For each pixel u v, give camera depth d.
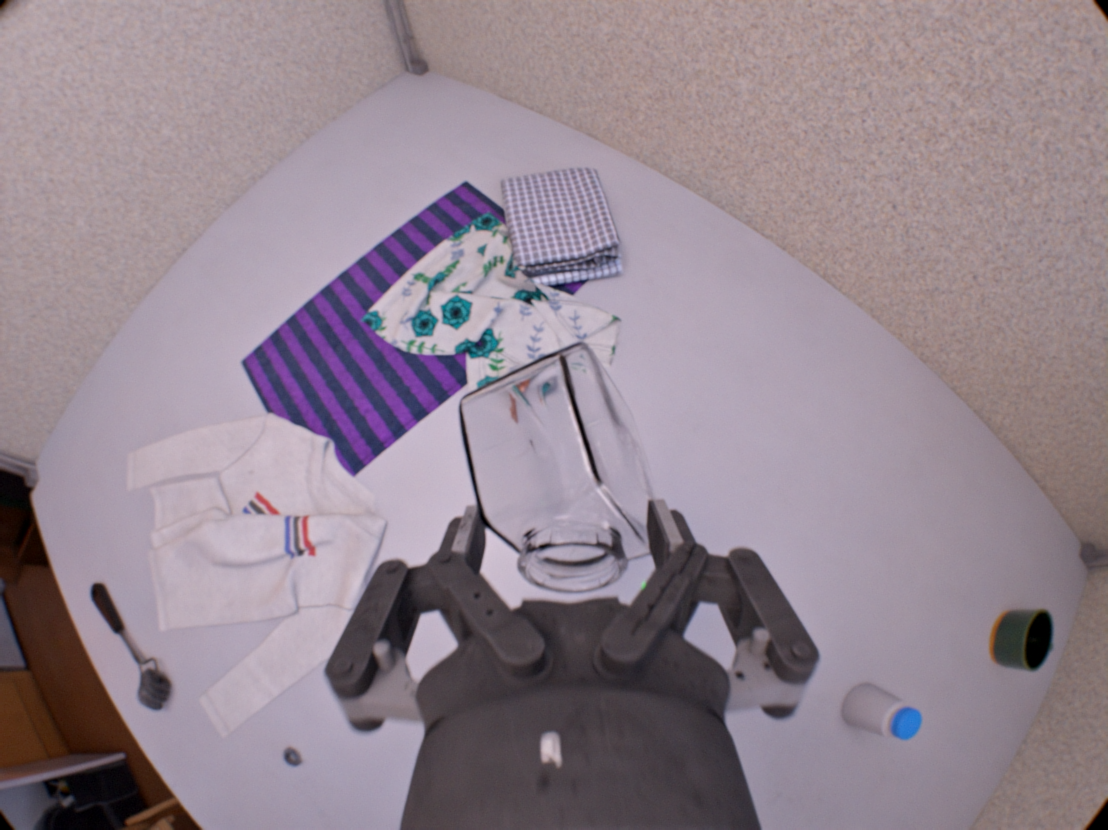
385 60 0.788
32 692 0.986
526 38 0.614
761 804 0.396
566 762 0.059
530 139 0.735
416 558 0.520
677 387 0.574
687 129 0.584
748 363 0.581
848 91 0.368
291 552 0.507
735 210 0.650
